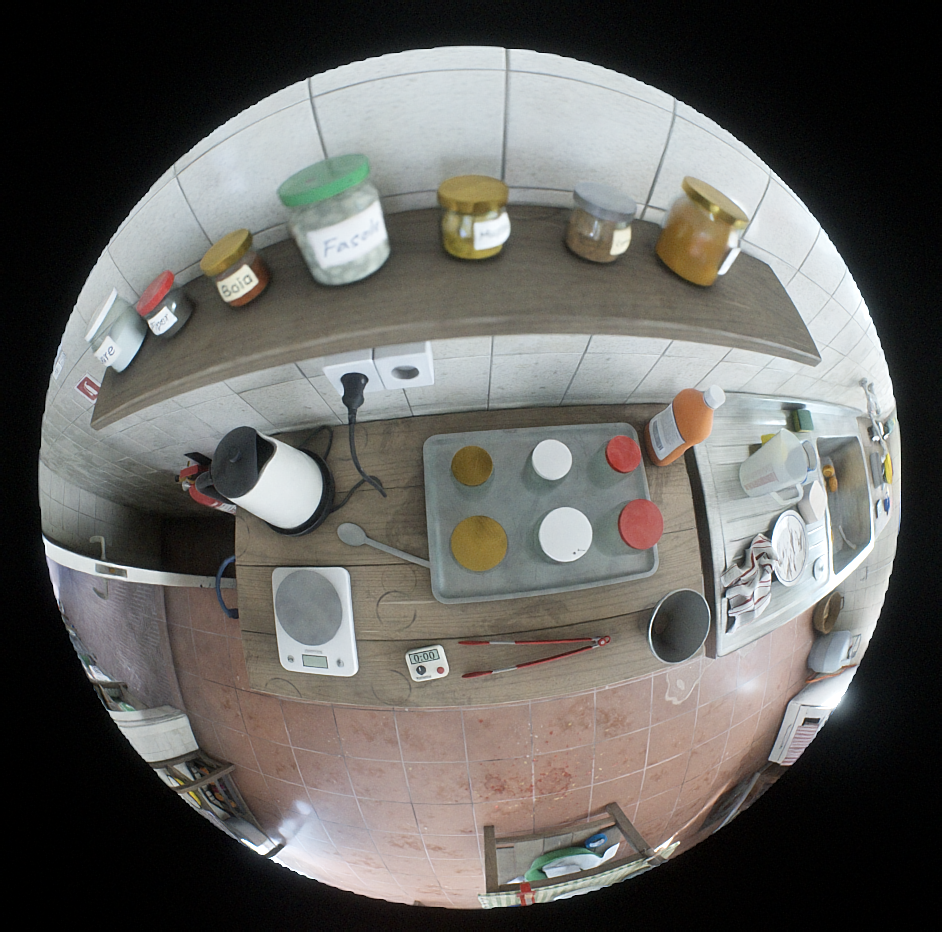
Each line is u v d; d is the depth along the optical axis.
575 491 0.682
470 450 0.584
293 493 0.563
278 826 1.011
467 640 0.615
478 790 1.205
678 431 0.566
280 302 0.237
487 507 0.677
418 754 1.268
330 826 1.078
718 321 0.230
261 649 0.602
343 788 1.187
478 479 0.571
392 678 0.594
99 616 1.330
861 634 0.742
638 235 0.257
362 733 1.294
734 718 1.214
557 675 0.593
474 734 1.300
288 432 0.736
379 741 1.284
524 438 0.708
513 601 0.633
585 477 0.689
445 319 0.225
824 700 0.719
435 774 1.235
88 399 0.358
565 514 0.532
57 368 0.163
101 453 0.603
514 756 1.262
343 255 0.201
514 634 0.616
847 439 0.746
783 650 1.296
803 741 0.601
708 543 0.651
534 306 0.228
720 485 0.679
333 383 0.484
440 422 0.724
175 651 1.348
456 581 0.642
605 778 1.193
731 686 1.281
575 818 1.115
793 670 1.238
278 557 0.655
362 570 0.650
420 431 0.720
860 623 0.829
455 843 1.077
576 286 0.234
